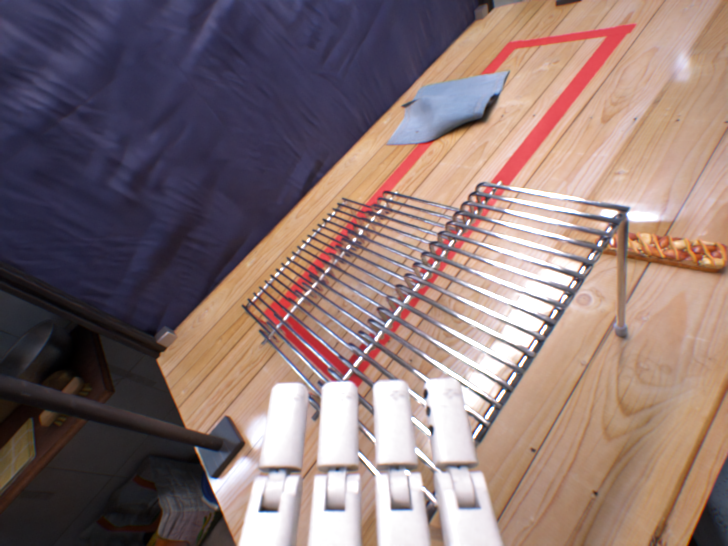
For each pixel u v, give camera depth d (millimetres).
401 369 428
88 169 524
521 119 618
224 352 598
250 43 610
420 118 765
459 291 459
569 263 414
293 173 766
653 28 606
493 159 587
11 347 873
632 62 578
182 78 561
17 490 676
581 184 475
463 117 656
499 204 520
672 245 359
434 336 435
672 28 584
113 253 587
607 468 289
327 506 100
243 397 516
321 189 789
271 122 691
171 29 530
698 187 399
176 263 668
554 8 811
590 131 526
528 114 618
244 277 711
